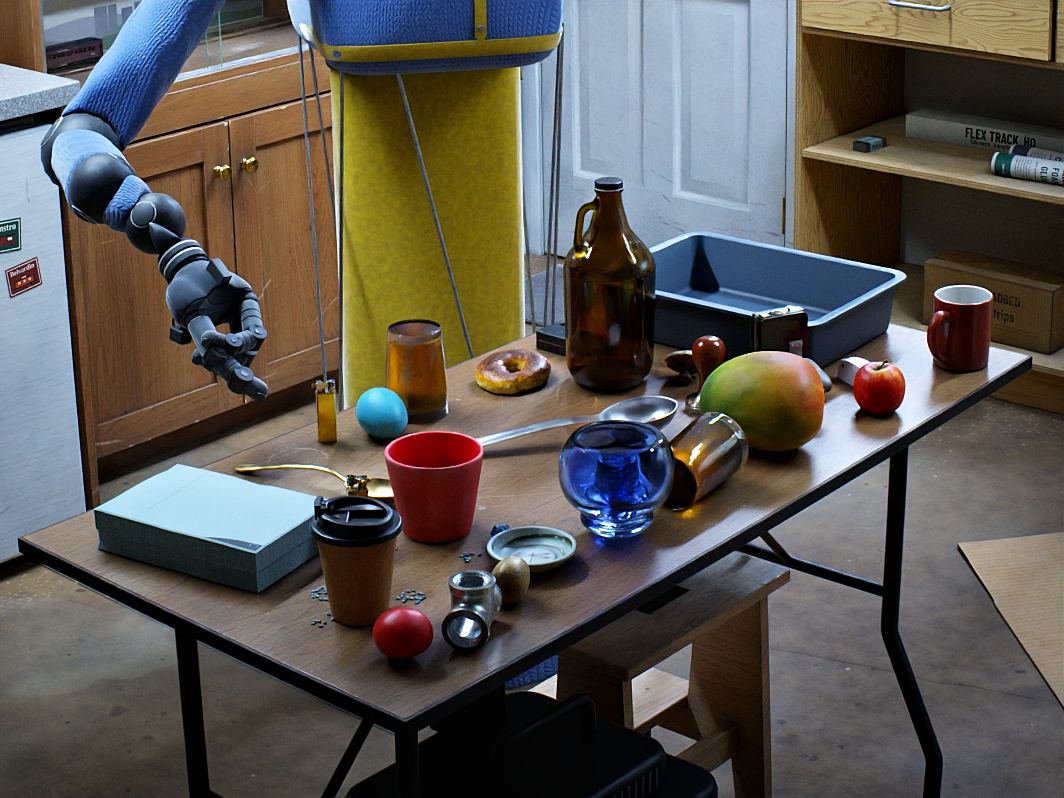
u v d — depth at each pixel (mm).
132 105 3106
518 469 2479
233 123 4387
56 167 2922
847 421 2576
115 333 4234
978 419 4446
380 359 3619
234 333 2563
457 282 3600
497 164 3571
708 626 2665
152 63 3108
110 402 4245
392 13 3246
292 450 2556
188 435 4496
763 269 3025
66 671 3499
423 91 3523
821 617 3603
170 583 2204
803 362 2477
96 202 2644
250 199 4449
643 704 2899
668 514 2336
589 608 2120
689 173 5325
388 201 3558
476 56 3285
